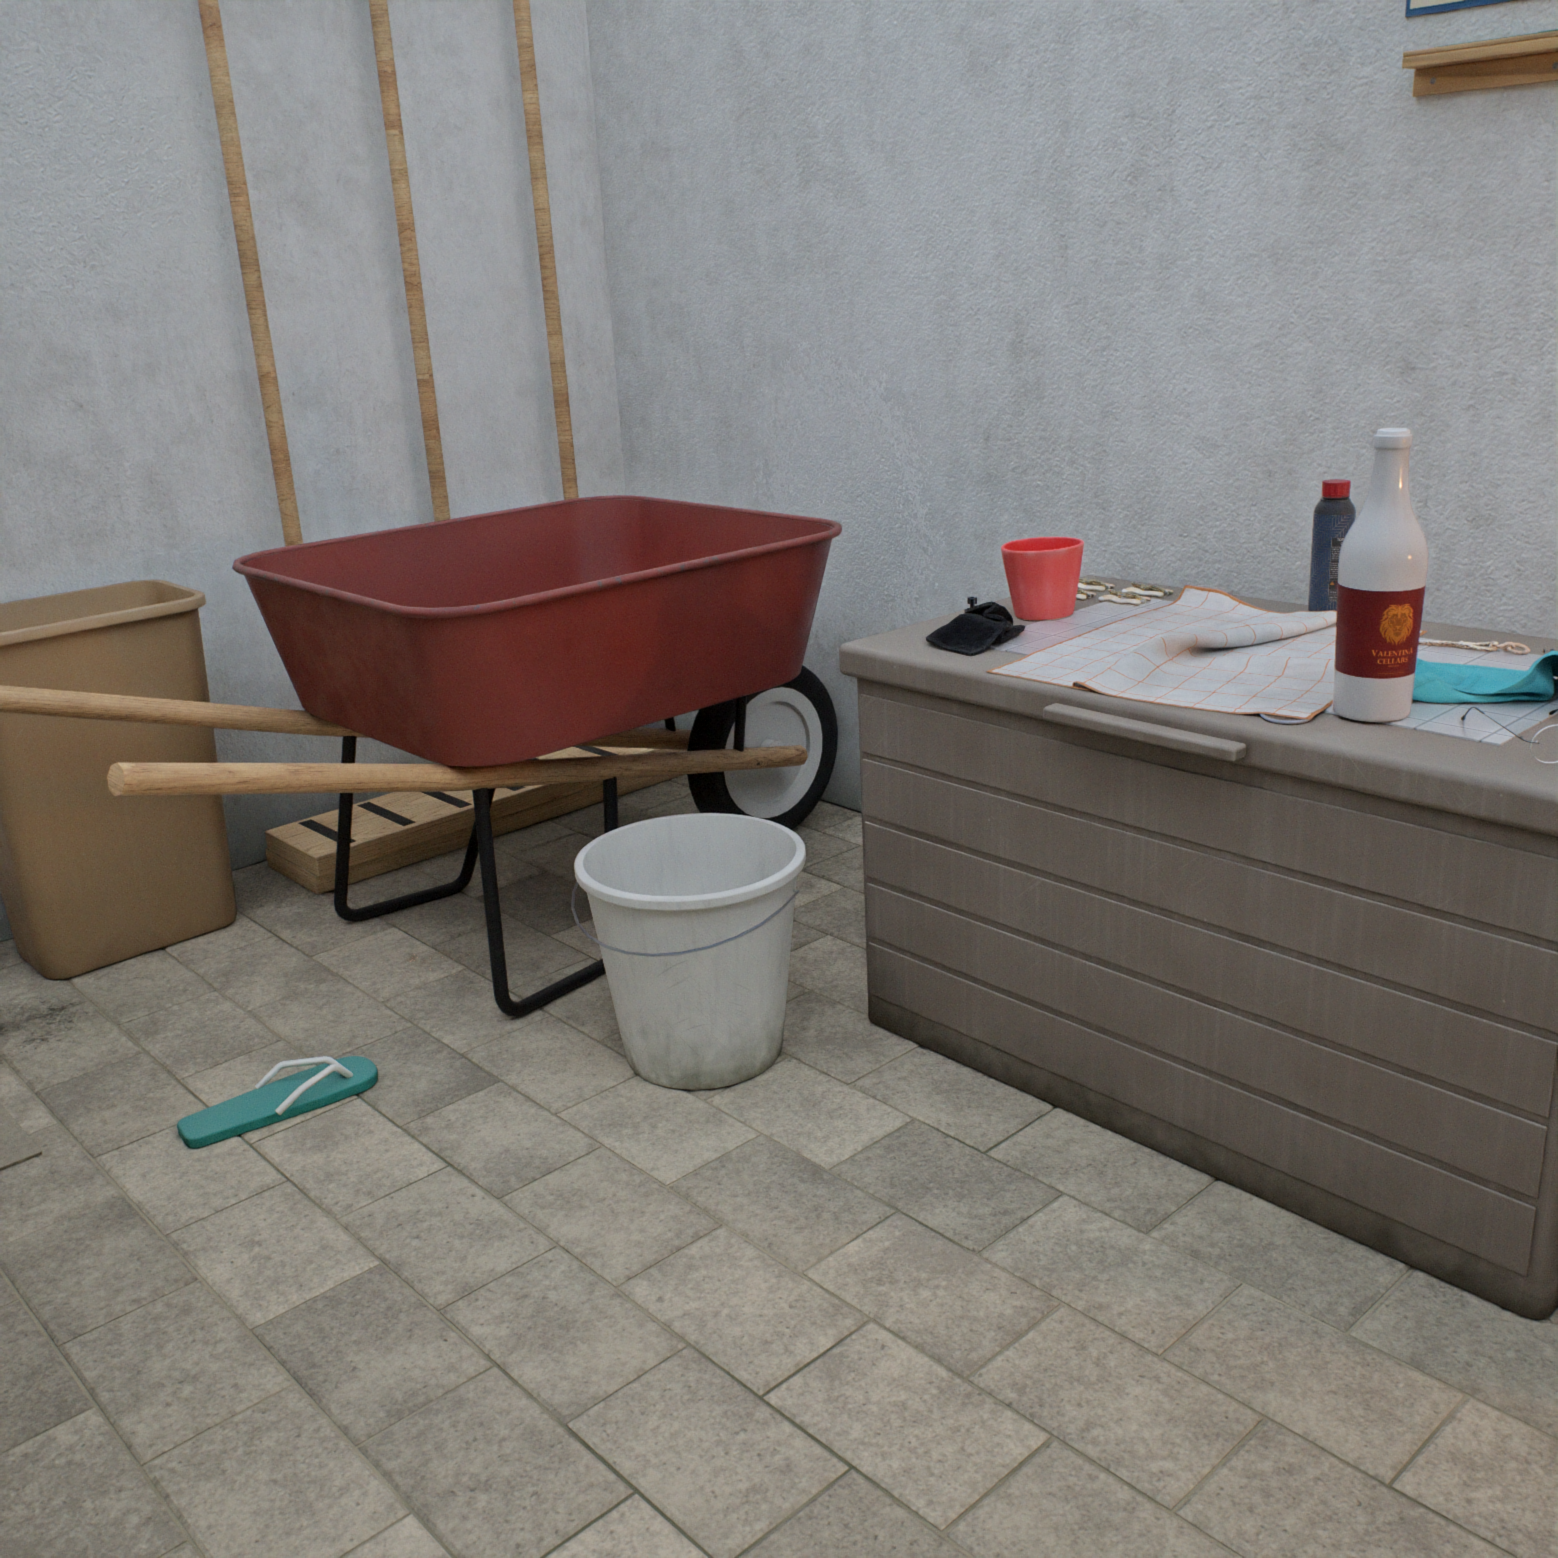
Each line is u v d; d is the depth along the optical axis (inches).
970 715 70.70
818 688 107.89
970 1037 76.37
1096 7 82.31
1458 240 71.50
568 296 117.49
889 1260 62.68
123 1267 64.73
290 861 105.19
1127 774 64.61
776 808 107.98
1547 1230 55.93
